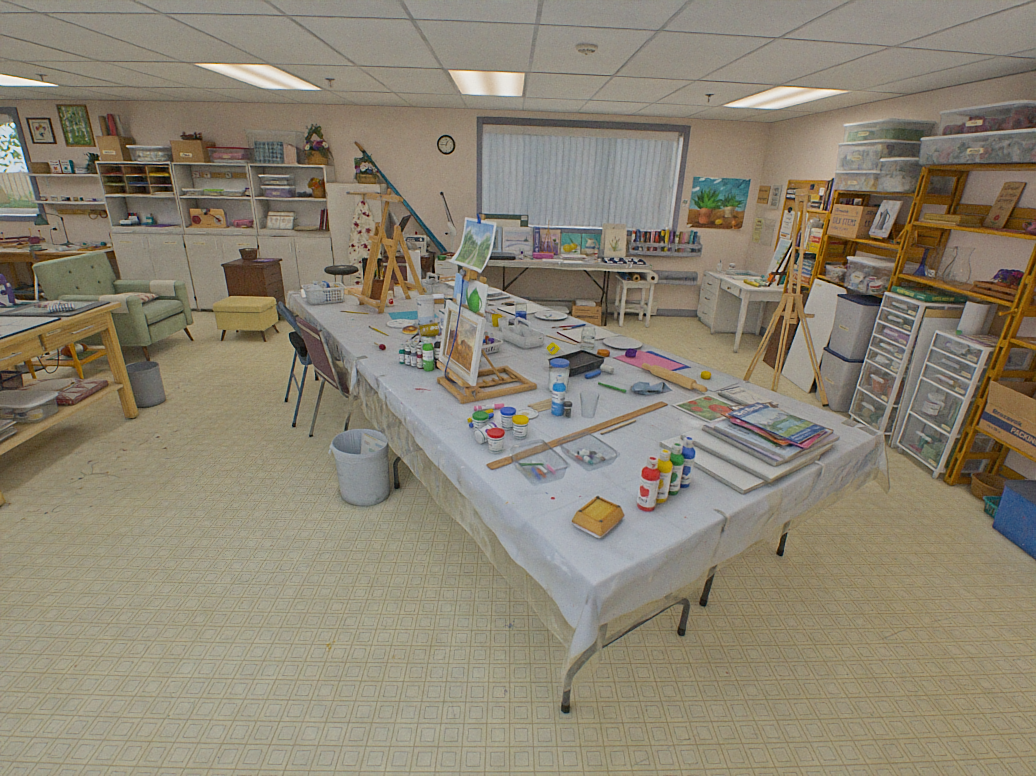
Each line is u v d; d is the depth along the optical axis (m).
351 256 5.717
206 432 3.301
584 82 3.873
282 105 5.566
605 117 5.696
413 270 3.517
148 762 1.439
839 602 2.112
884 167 3.579
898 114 3.817
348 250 5.702
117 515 2.478
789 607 2.081
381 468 2.595
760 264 5.969
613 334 3.113
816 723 1.621
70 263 4.326
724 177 5.967
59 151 5.668
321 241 5.771
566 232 6.151
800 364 4.436
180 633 1.860
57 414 2.878
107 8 2.307
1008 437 2.630
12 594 1.984
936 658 1.859
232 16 2.429
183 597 2.019
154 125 5.601
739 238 6.241
